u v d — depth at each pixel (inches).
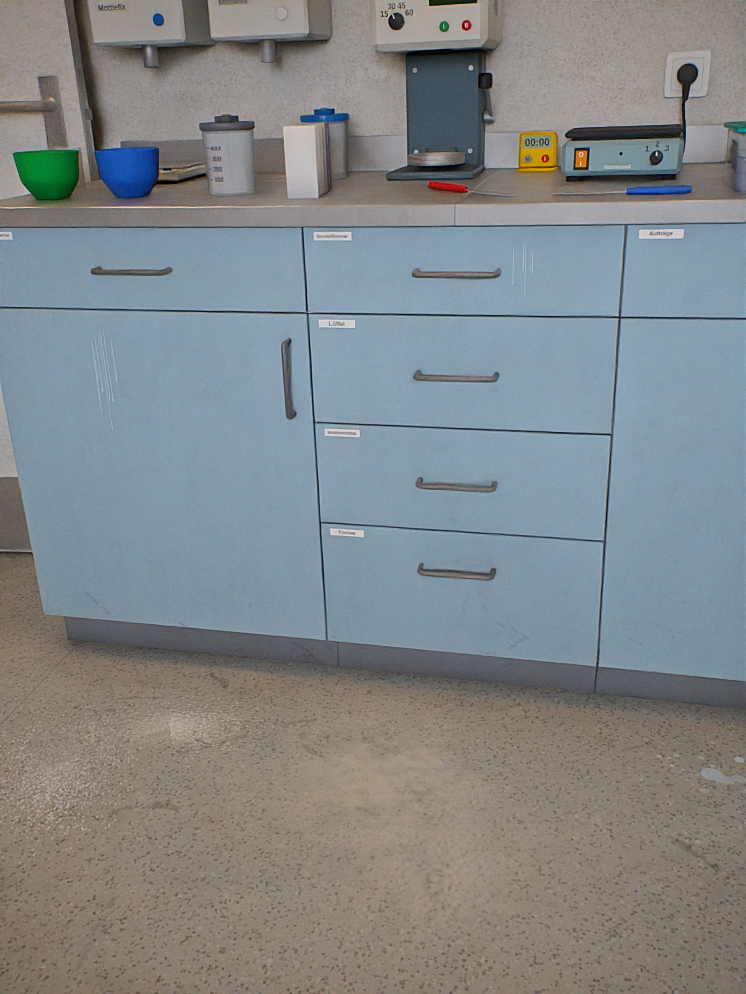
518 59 77.15
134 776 65.78
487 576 66.52
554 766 65.11
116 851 59.41
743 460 60.70
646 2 73.71
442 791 63.21
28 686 76.31
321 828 60.50
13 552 98.84
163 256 64.43
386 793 63.23
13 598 89.77
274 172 84.38
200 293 64.83
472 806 61.82
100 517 73.65
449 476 65.70
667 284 57.75
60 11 77.77
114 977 51.10
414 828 60.20
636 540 64.35
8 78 80.38
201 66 83.02
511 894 55.14
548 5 75.26
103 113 86.54
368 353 63.69
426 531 67.70
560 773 64.45
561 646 68.70
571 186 64.83
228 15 74.12
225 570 72.87
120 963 51.89
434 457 65.43
